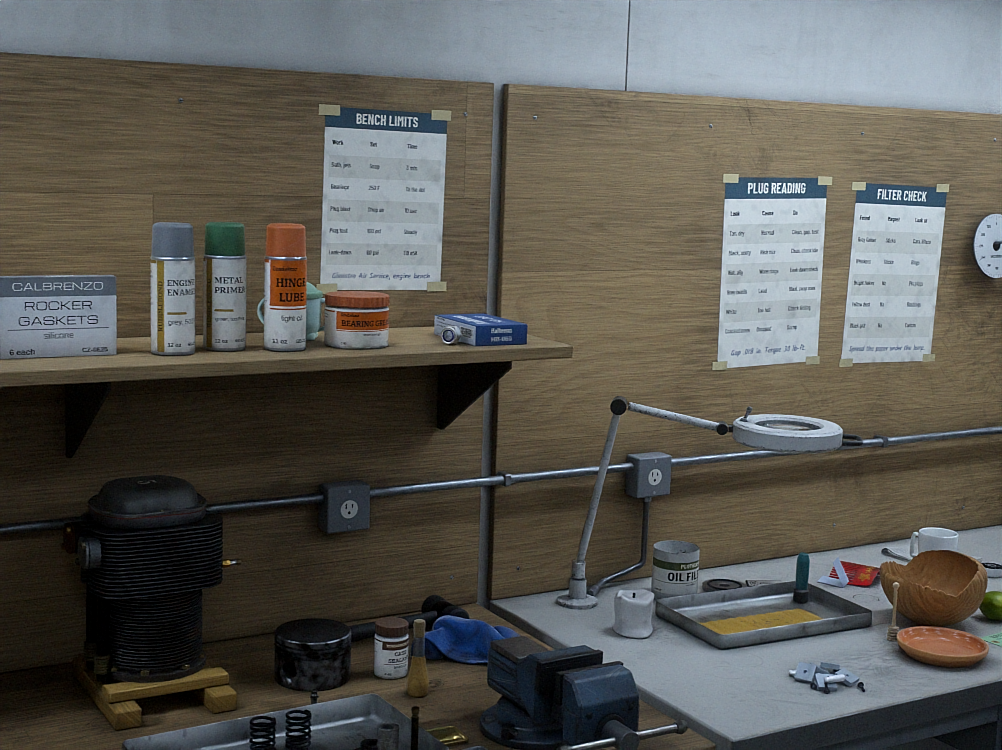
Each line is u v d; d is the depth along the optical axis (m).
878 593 2.939
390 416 2.628
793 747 2.235
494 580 2.799
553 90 2.697
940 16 3.198
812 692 2.378
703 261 2.940
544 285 2.753
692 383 2.974
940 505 3.413
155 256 2.153
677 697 2.335
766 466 3.113
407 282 2.603
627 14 2.778
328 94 2.471
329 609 2.625
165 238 2.142
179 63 2.333
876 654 2.573
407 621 2.390
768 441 2.611
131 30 2.305
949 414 3.380
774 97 2.994
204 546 2.206
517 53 2.669
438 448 2.689
